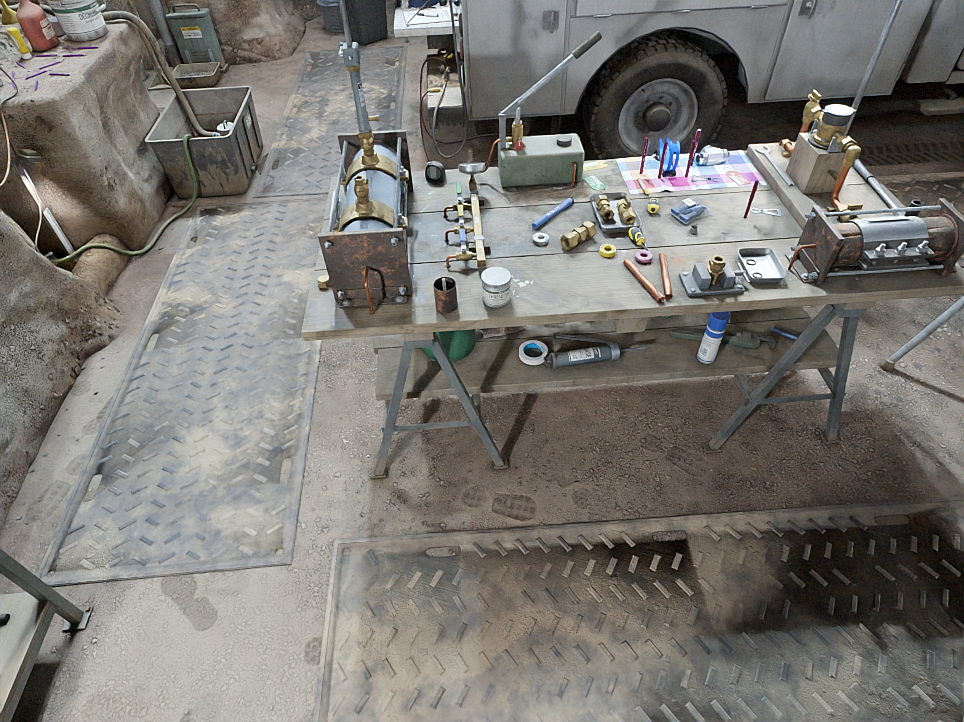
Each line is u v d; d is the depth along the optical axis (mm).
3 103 2915
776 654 1929
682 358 2346
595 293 1839
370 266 1770
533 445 2510
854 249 1777
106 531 2294
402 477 2424
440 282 1791
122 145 3535
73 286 2889
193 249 3507
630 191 2215
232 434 2589
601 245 1976
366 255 1741
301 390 2747
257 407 2686
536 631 1999
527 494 2354
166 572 2174
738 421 2326
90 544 2257
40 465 2516
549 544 2206
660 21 3175
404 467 2456
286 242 3523
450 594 2092
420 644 1982
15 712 1885
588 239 2022
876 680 1870
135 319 3116
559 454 2476
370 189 1897
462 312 1799
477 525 2271
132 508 2358
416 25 3492
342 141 2100
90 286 3029
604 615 2024
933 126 4246
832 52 3331
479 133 4373
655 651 1942
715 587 2081
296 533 2270
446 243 2034
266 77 5175
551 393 2696
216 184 3833
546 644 1971
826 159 2012
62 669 1967
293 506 2343
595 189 2232
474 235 1988
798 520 2241
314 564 2185
